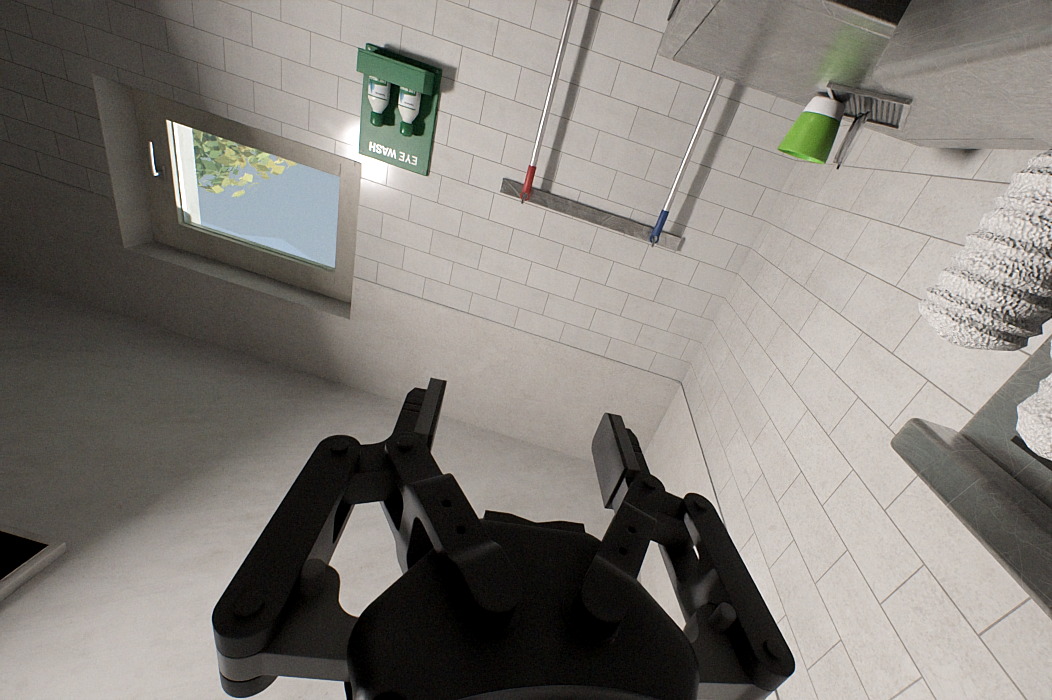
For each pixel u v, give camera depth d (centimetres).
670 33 65.1
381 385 201.7
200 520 131.2
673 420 178.0
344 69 144.6
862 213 99.6
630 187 151.2
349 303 199.9
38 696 90.8
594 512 180.9
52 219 182.0
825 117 68.5
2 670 92.5
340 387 201.5
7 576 103.2
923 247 79.2
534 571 11.3
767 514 99.2
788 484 95.3
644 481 15.4
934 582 59.3
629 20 130.2
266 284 192.8
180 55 148.3
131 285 192.4
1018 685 47.5
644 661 10.2
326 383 201.0
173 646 104.1
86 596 107.4
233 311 192.5
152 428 153.7
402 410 15.8
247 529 133.0
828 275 104.9
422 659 8.9
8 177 175.7
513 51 137.0
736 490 115.1
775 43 53.9
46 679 93.2
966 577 55.7
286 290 193.4
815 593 78.7
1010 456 36.8
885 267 87.0
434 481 12.2
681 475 153.0
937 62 24.1
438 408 15.9
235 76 149.4
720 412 138.5
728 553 13.8
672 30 63.2
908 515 65.9
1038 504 32.5
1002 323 23.1
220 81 150.6
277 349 199.1
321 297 197.1
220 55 146.9
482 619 9.5
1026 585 29.0
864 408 80.9
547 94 135.4
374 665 8.6
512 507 170.5
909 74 26.7
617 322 174.4
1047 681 45.3
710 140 142.0
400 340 189.6
